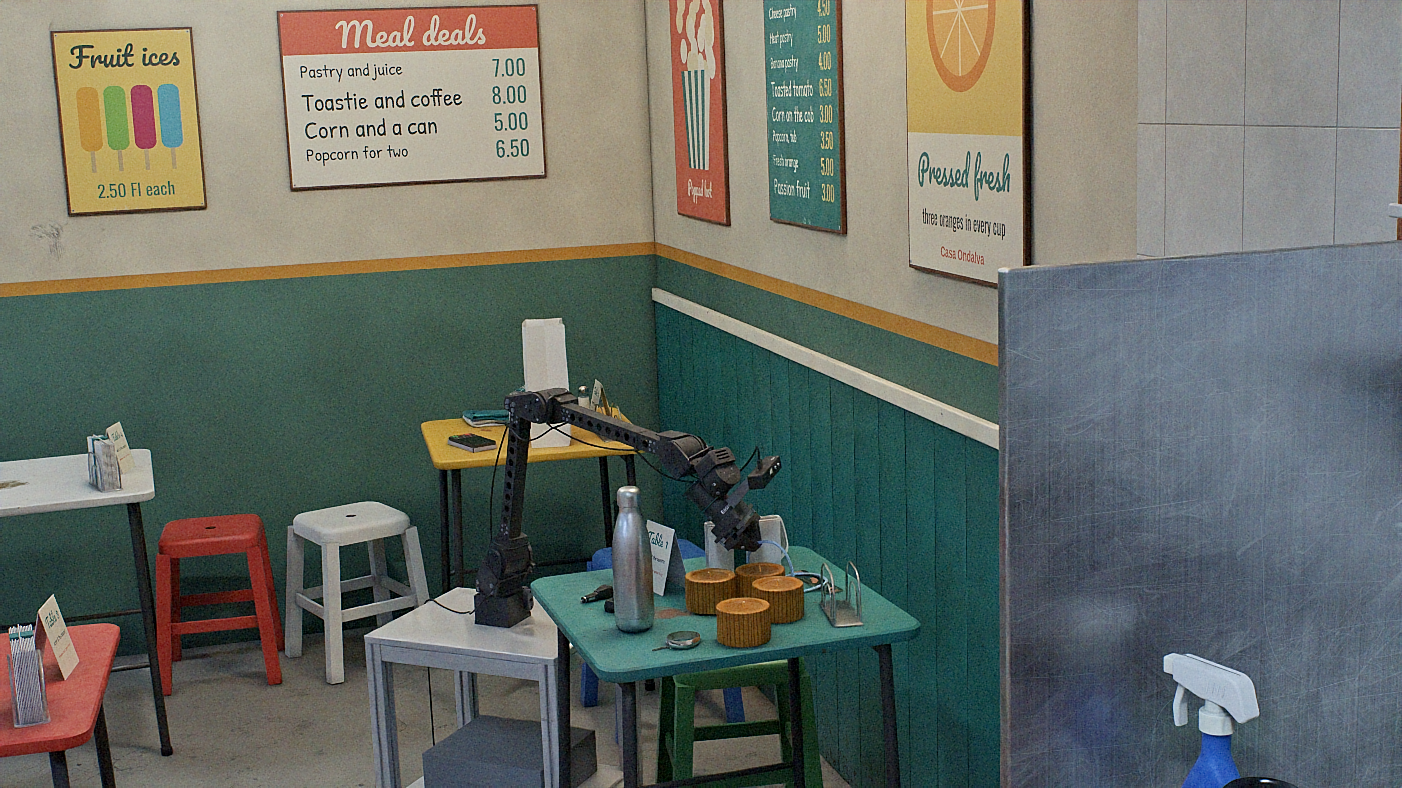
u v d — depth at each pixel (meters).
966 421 3.203
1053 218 2.840
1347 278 1.655
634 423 5.560
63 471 4.531
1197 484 1.645
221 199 5.080
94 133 4.937
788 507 4.327
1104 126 2.650
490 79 5.236
